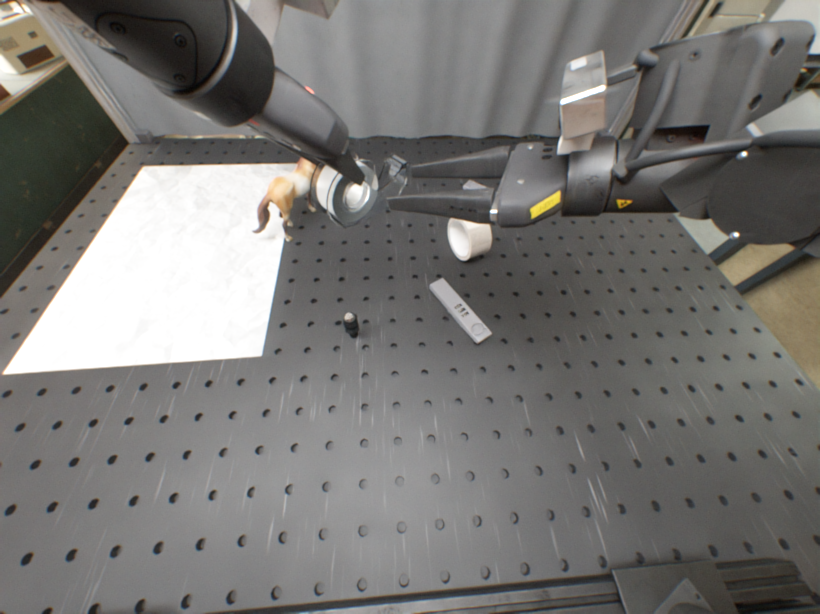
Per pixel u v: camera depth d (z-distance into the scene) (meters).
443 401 0.482
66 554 0.364
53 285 0.580
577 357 0.534
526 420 0.470
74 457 0.421
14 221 1.591
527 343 0.546
